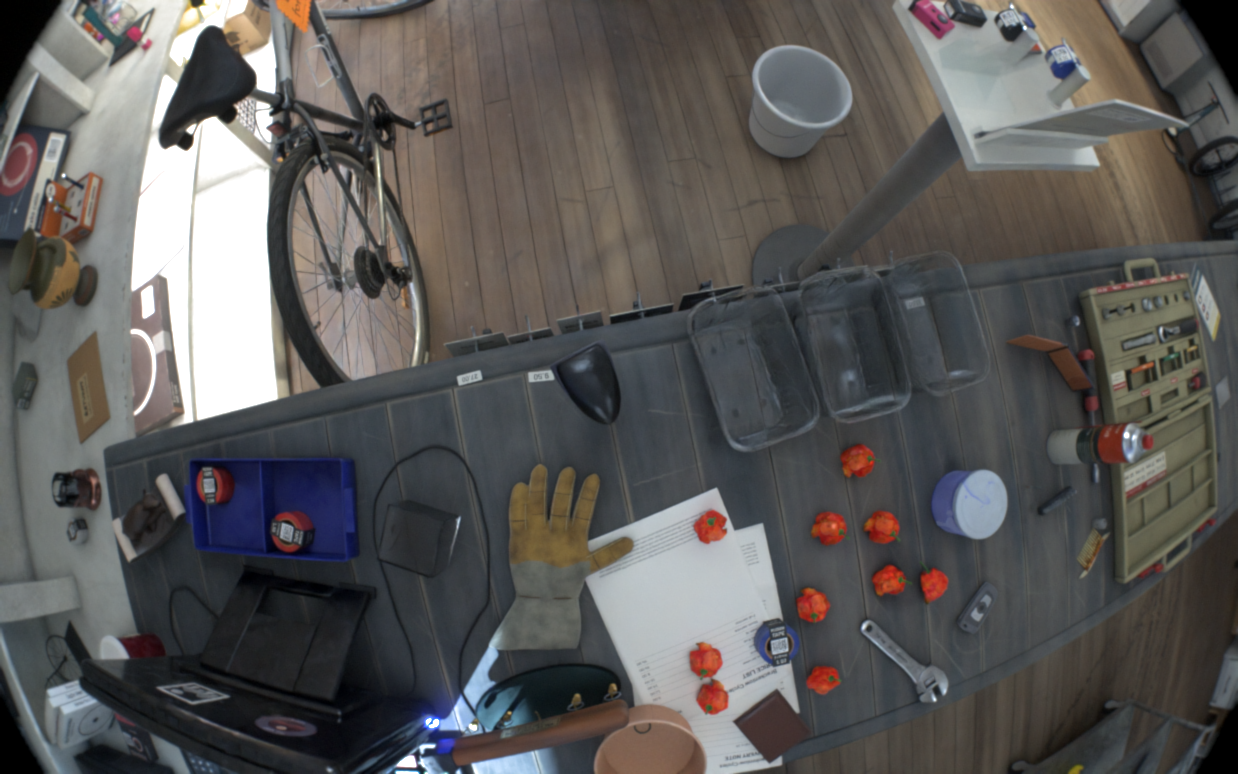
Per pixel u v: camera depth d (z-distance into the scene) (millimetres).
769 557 792
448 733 766
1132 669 1606
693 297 849
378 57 1796
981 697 1612
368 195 1746
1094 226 1765
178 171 1203
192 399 1157
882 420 810
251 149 1522
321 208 1742
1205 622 1611
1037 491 801
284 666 644
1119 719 1441
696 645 780
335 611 734
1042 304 828
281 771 425
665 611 784
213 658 628
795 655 780
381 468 800
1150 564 753
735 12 1817
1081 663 1616
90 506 830
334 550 784
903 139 1777
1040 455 806
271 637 679
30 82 560
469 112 1772
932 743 1598
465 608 783
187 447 803
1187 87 1651
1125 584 785
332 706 604
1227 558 1640
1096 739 1437
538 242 1732
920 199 1757
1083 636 1626
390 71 1789
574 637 760
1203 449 801
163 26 953
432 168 1754
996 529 720
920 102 1794
